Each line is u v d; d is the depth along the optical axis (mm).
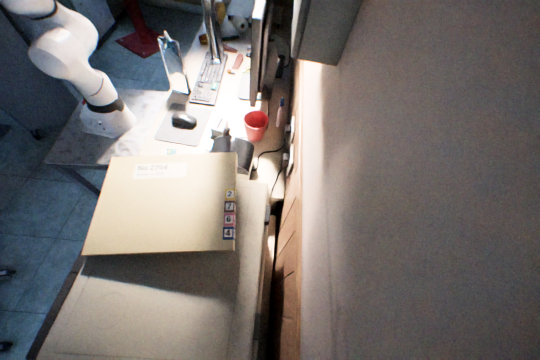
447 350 122
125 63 2225
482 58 123
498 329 100
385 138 212
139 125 988
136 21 2208
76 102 1538
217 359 400
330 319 288
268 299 784
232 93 1095
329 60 391
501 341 98
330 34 354
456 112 135
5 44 1174
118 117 905
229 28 1391
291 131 805
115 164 526
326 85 462
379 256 197
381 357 177
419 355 140
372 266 206
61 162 855
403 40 201
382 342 178
